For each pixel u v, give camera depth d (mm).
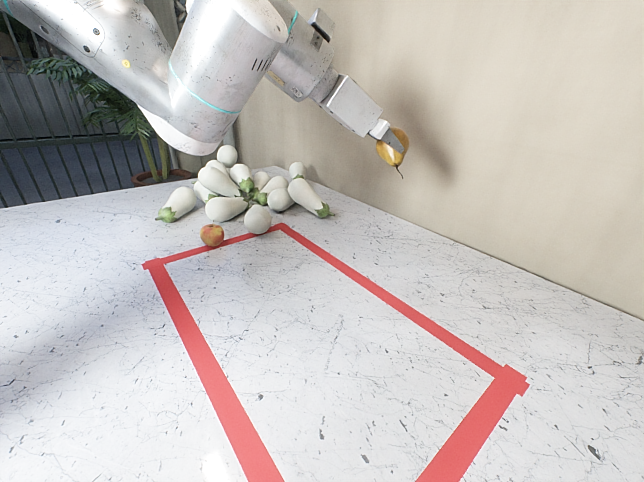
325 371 451
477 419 394
